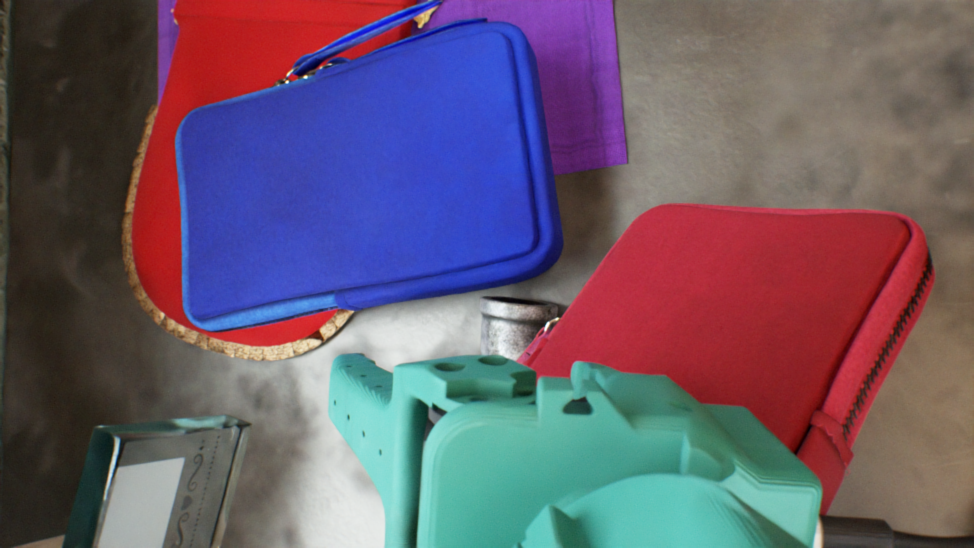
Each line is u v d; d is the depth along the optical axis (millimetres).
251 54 375
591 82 319
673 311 235
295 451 355
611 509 91
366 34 319
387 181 301
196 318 327
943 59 270
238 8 383
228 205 325
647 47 312
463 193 291
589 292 265
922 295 212
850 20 283
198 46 389
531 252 284
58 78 449
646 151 307
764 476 115
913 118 271
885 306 199
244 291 317
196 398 382
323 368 355
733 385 202
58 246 433
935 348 260
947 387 258
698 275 240
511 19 337
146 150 404
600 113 316
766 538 72
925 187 267
